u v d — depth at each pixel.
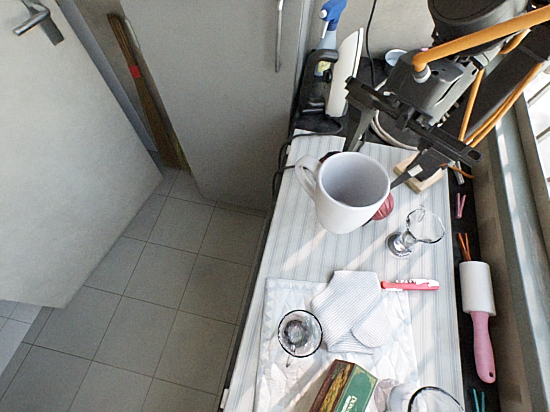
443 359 0.524
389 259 0.611
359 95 0.317
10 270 1.027
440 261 0.610
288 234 0.635
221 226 1.572
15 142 0.873
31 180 0.964
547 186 0.558
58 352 1.282
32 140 0.915
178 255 1.494
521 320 0.488
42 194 1.020
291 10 0.599
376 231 0.641
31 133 0.904
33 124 0.899
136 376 1.241
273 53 0.696
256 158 1.114
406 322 0.552
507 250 0.549
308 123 0.803
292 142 0.756
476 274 0.561
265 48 0.689
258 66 0.739
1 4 0.725
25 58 0.813
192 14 0.656
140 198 1.563
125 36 1.059
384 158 0.735
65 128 1.000
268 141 1.004
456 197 0.693
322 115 0.818
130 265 1.467
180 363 1.265
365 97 0.314
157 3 0.653
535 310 0.481
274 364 0.517
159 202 1.637
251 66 0.744
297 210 0.663
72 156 1.069
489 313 0.536
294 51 0.679
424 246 0.625
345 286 0.571
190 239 1.536
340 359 0.521
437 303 0.570
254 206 1.513
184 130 1.059
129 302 1.383
